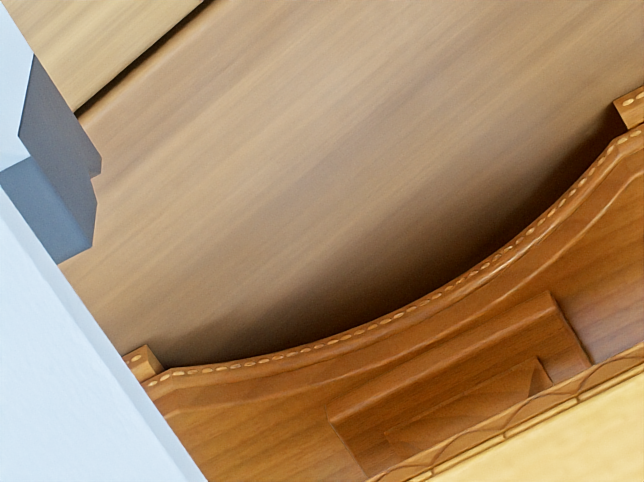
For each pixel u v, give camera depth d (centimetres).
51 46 23.6
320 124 24.6
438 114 24.8
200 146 24.6
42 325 8.3
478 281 25.1
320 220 25.3
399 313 25.4
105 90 24.2
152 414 9.3
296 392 24.9
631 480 19.8
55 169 12.7
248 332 26.0
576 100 25.0
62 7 23.3
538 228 25.0
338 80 24.4
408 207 25.4
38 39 23.5
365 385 25.0
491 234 25.8
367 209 25.4
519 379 24.7
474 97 24.8
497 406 24.7
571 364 24.8
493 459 19.4
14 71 12.9
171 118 24.3
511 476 19.6
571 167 25.5
